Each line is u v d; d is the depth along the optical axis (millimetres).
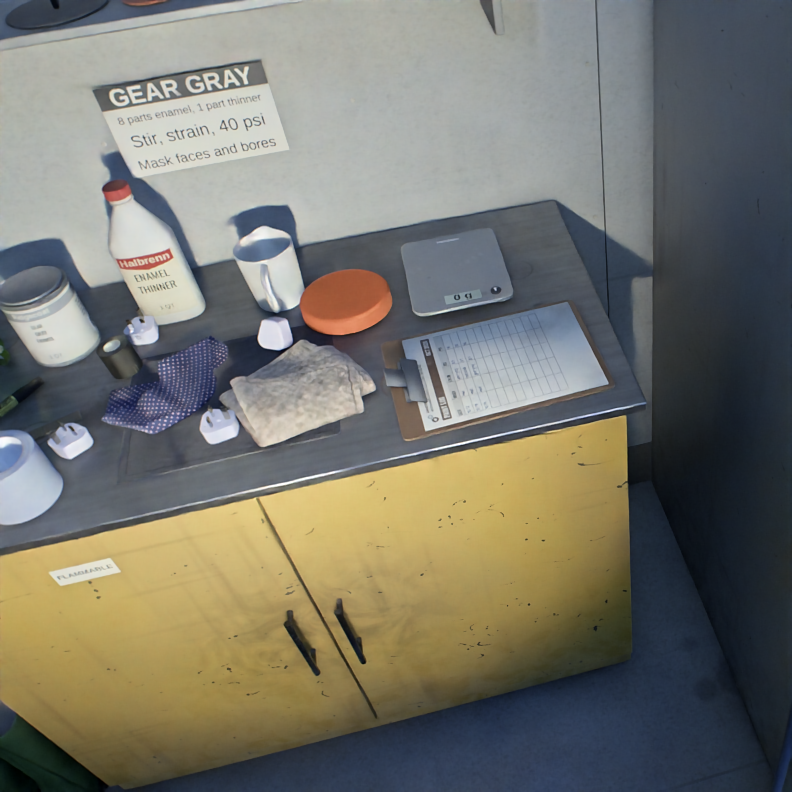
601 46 1422
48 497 1117
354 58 1324
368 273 1409
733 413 1492
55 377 1304
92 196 1358
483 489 1317
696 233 1459
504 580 1508
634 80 1484
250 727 1631
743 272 1286
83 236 1402
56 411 1251
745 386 1398
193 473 1159
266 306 1386
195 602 1320
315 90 1342
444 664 1657
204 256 1494
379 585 1419
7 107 1224
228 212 1448
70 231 1389
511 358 1293
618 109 1516
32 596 1208
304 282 1449
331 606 1424
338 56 1315
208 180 1397
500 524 1391
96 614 1275
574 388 1245
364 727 1791
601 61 1442
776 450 1326
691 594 2077
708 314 1500
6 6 1102
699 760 1798
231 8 1074
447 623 1557
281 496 1206
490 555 1444
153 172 1350
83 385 1289
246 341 1344
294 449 1184
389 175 1486
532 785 1770
